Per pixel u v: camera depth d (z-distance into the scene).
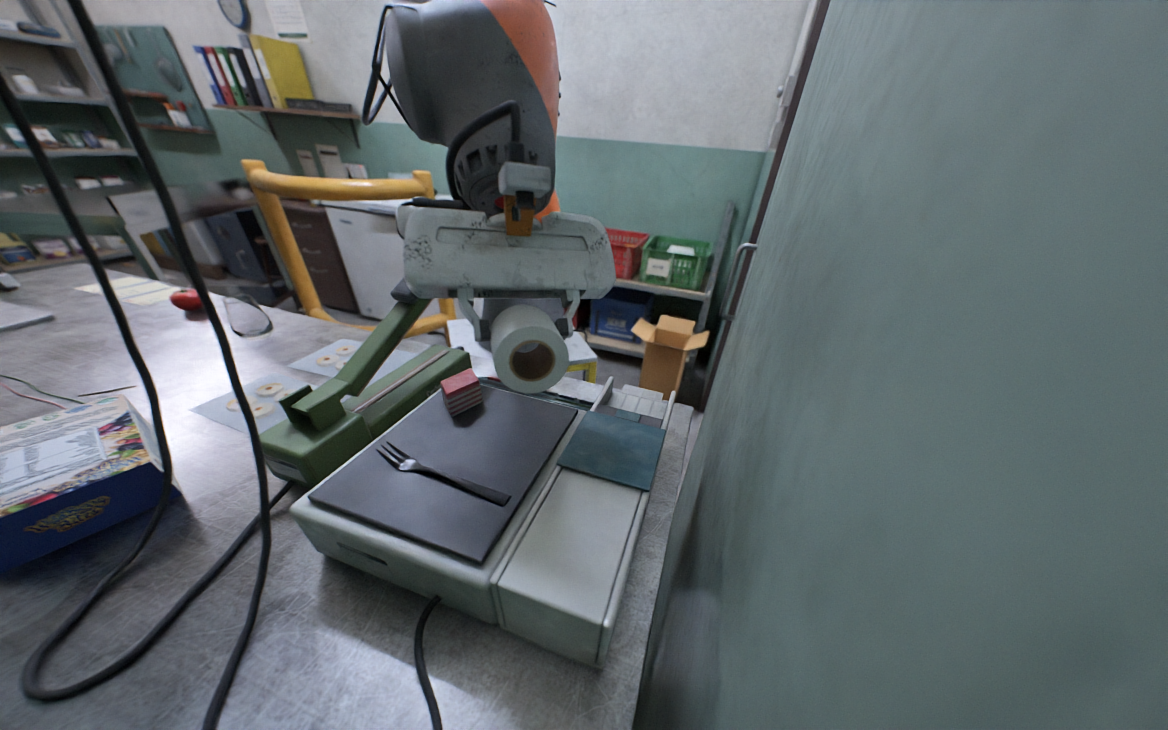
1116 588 0.060
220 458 0.499
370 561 0.348
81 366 0.650
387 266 2.422
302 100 2.346
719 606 0.321
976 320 0.105
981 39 0.138
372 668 0.318
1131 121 0.076
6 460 0.400
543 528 0.329
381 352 0.516
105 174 3.413
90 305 0.846
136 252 1.662
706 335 1.875
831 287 0.237
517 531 0.343
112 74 0.234
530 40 0.325
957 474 0.098
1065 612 0.066
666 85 1.949
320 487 0.359
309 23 2.334
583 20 1.911
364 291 2.612
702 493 0.640
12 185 2.986
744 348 0.568
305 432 0.445
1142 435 0.062
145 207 1.667
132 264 3.401
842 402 0.179
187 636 0.328
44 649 0.310
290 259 1.777
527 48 0.323
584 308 2.569
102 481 0.389
